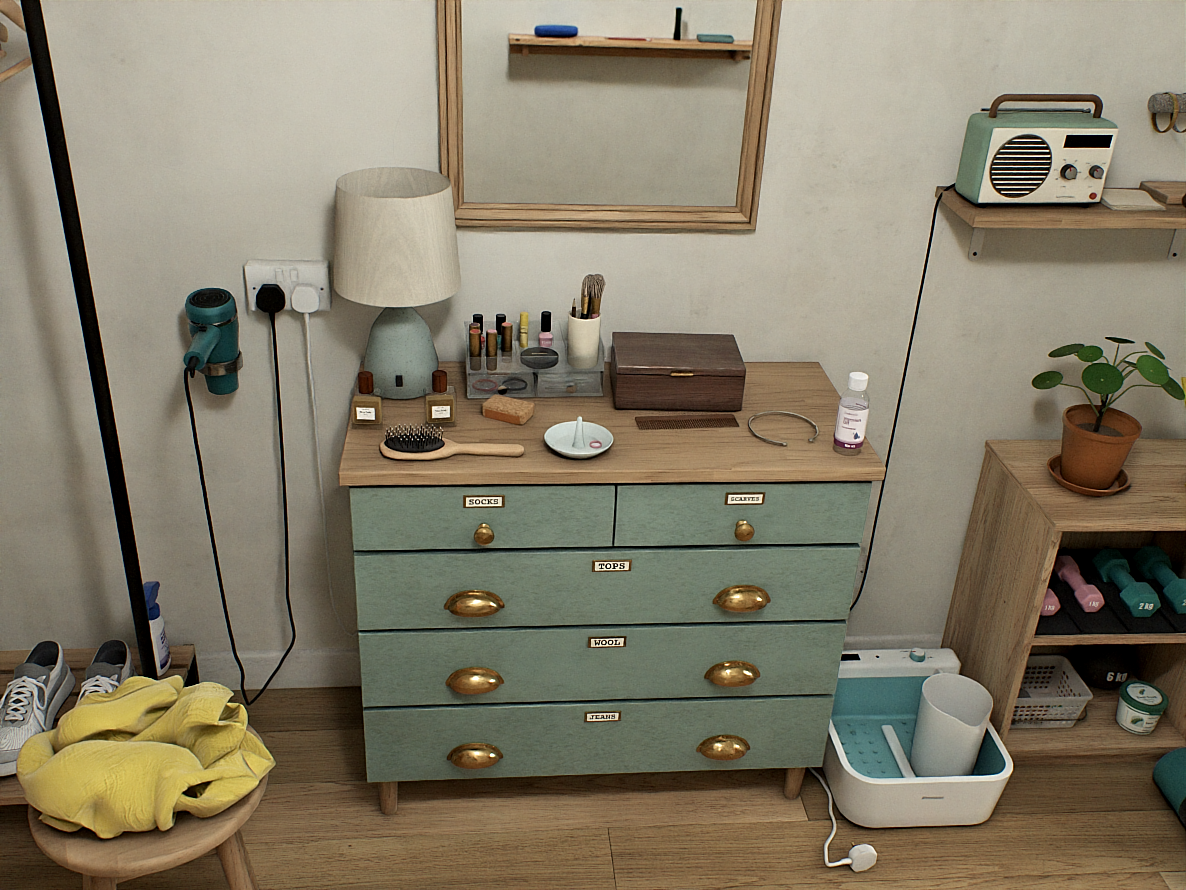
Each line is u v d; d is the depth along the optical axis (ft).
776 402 7.043
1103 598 7.915
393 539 6.360
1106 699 8.511
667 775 7.898
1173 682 8.294
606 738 7.182
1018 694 8.363
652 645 6.871
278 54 6.483
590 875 7.134
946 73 6.870
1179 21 6.857
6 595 7.974
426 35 6.504
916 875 7.252
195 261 6.993
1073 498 7.359
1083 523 7.099
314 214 6.922
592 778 7.843
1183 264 7.599
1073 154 6.667
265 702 8.370
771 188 7.101
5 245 6.850
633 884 7.090
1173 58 6.956
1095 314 7.713
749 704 7.156
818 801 7.754
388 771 7.145
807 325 7.559
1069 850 7.492
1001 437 8.101
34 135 6.574
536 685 6.934
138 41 6.390
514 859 7.217
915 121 6.988
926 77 6.870
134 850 5.316
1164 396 8.062
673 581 6.665
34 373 7.238
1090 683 8.561
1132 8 6.796
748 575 6.693
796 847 7.400
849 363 7.719
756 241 7.254
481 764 7.074
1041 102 7.006
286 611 8.247
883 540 8.427
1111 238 7.466
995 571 7.923
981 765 7.825
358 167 6.814
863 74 6.827
